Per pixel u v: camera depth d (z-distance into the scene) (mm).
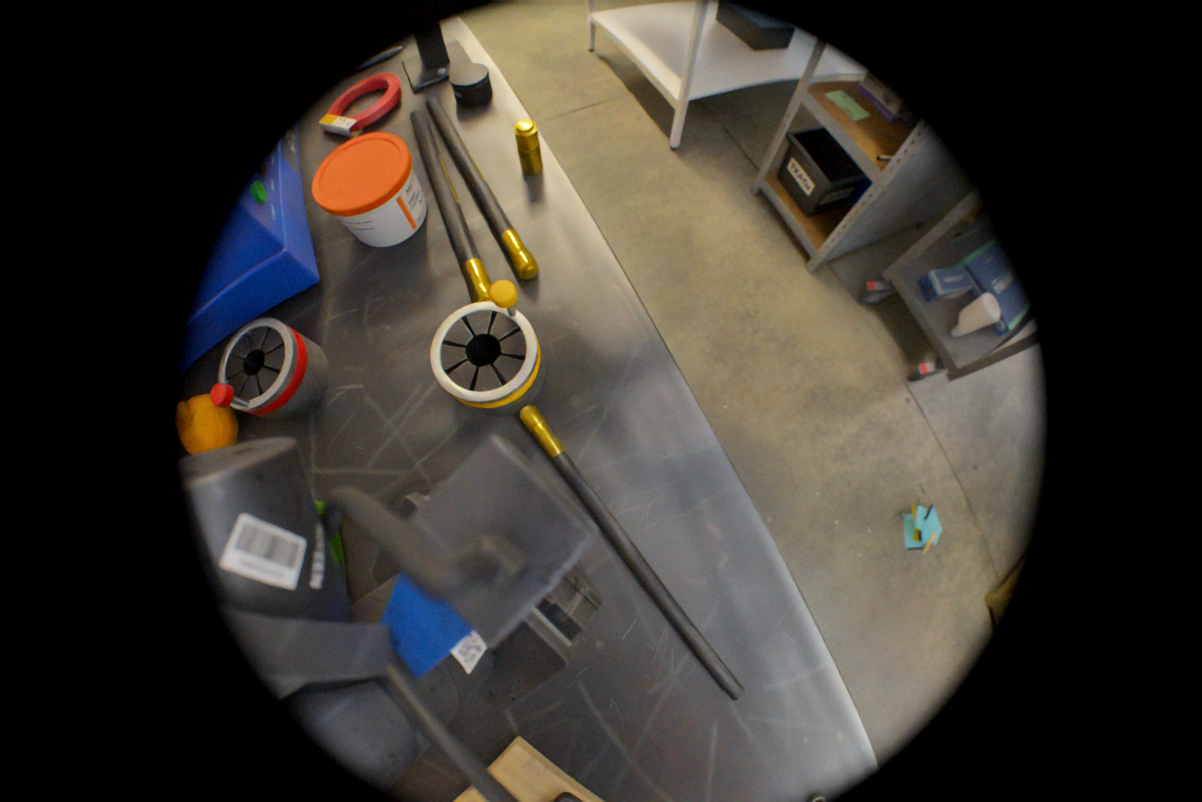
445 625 103
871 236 1368
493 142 465
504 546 91
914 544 1242
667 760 320
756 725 329
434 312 409
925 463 1312
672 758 321
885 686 1138
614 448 383
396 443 377
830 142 1309
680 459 382
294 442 98
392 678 95
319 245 426
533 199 445
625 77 1687
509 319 348
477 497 103
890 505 1275
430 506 102
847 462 1305
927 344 1420
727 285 1439
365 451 374
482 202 424
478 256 405
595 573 356
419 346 400
